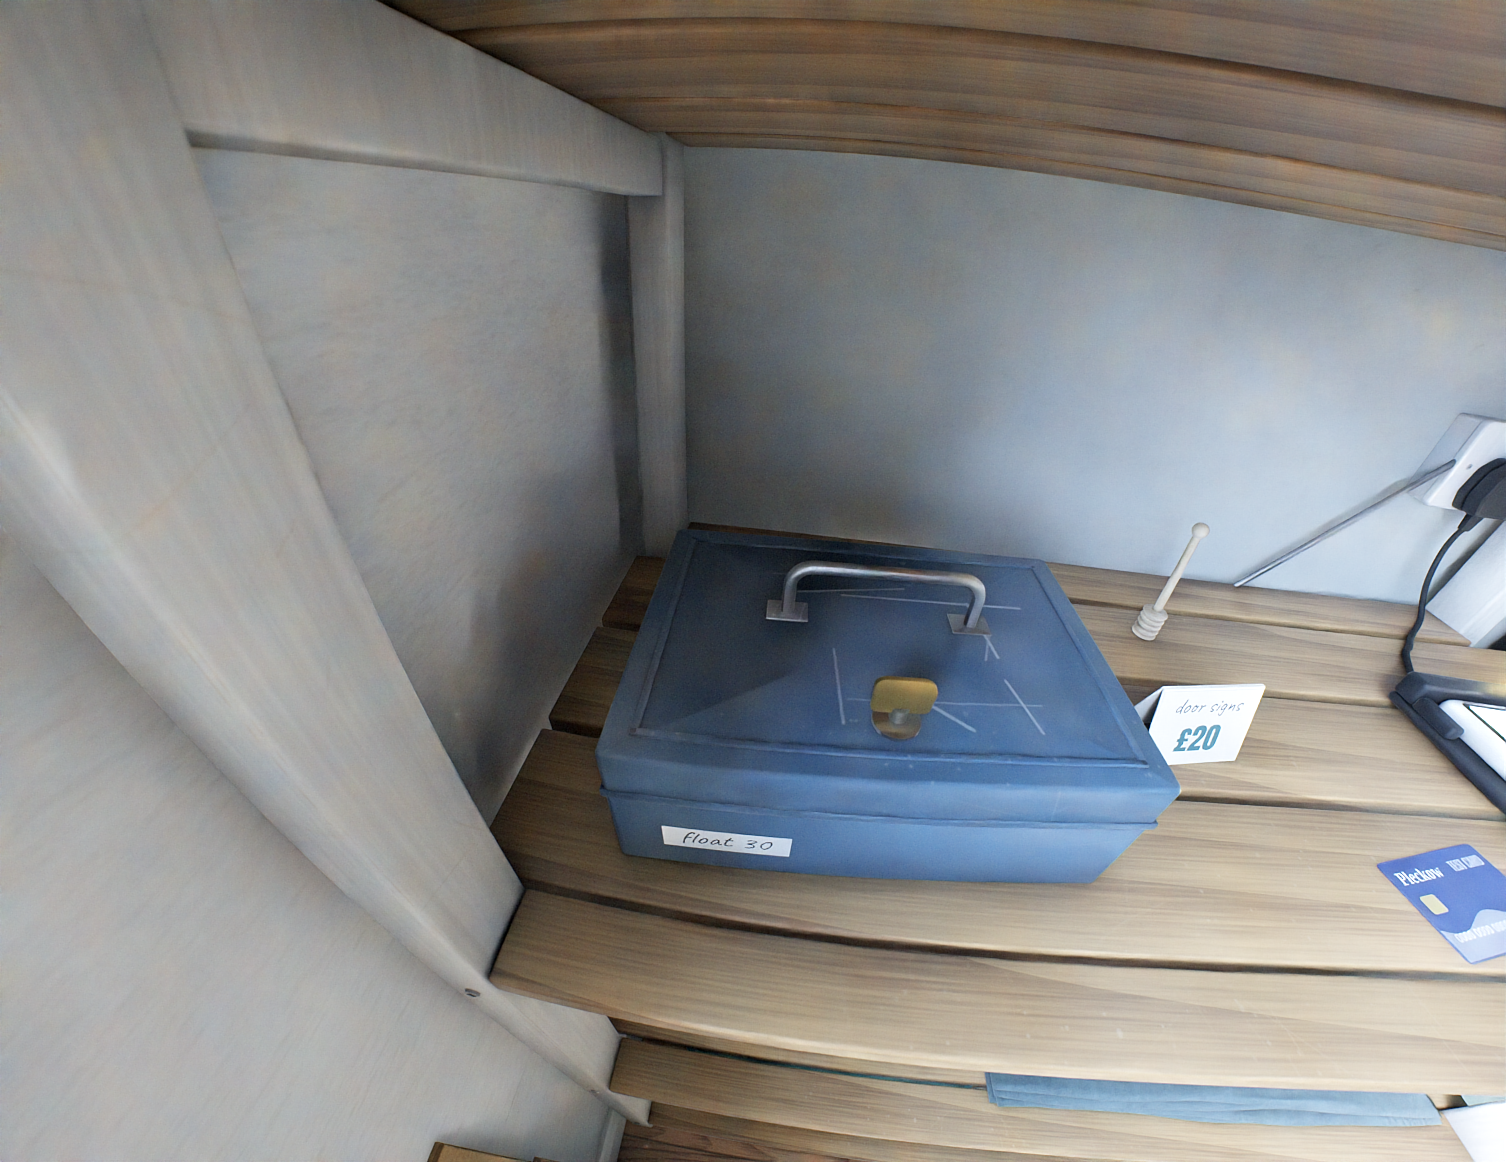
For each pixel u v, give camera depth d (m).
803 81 0.178
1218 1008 0.196
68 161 0.060
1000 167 0.329
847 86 0.180
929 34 0.126
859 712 0.228
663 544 0.500
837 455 0.499
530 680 0.348
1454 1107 0.378
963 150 0.287
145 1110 0.116
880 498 0.518
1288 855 0.254
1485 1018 0.185
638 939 0.220
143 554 0.077
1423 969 0.203
